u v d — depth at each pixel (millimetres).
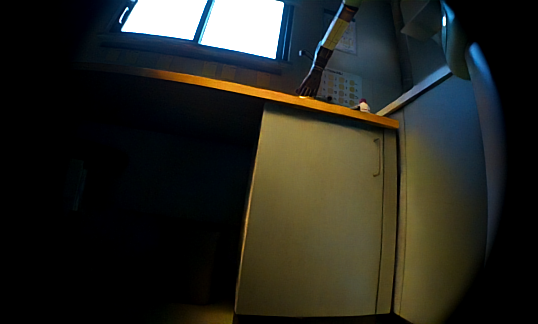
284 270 594
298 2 1542
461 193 492
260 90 680
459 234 474
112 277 812
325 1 1686
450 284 461
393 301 645
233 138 1126
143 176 1108
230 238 1161
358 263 639
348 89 1517
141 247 1061
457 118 531
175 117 928
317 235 633
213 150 1210
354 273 630
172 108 836
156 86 673
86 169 759
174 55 1322
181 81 636
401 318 657
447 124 565
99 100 814
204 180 1167
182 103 782
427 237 575
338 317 655
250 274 575
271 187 637
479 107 264
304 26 1574
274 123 683
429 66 1354
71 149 632
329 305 596
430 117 633
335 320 651
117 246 1036
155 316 604
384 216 689
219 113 835
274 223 617
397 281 652
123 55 1256
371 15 1762
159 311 642
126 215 1079
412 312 556
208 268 774
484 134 254
